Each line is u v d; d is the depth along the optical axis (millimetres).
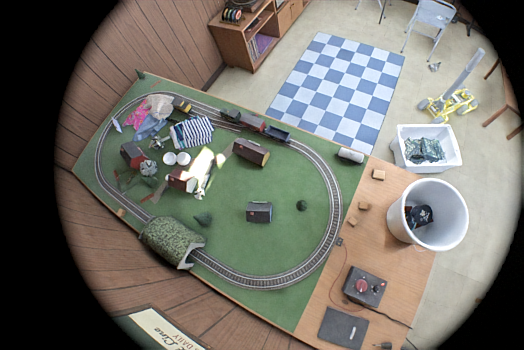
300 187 1139
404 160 1643
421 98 2168
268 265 1007
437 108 1986
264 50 2514
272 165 1202
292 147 1226
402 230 839
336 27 2697
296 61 2507
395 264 956
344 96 2246
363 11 2803
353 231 1033
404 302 888
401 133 1867
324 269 980
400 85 2253
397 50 2460
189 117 1385
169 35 1703
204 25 1998
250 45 2238
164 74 1842
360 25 2683
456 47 2433
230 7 1825
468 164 1852
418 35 2547
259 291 965
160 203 1174
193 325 639
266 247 1040
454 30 2568
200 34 2008
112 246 826
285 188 1145
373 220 1043
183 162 1225
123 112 1466
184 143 1282
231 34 2007
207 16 1976
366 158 1169
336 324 874
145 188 1218
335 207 1077
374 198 1084
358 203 1082
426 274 923
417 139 1784
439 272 1546
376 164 1151
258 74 2480
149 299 639
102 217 1045
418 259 953
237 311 913
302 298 939
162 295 712
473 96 2131
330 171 1146
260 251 1035
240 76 2494
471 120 2021
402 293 904
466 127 1997
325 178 1141
